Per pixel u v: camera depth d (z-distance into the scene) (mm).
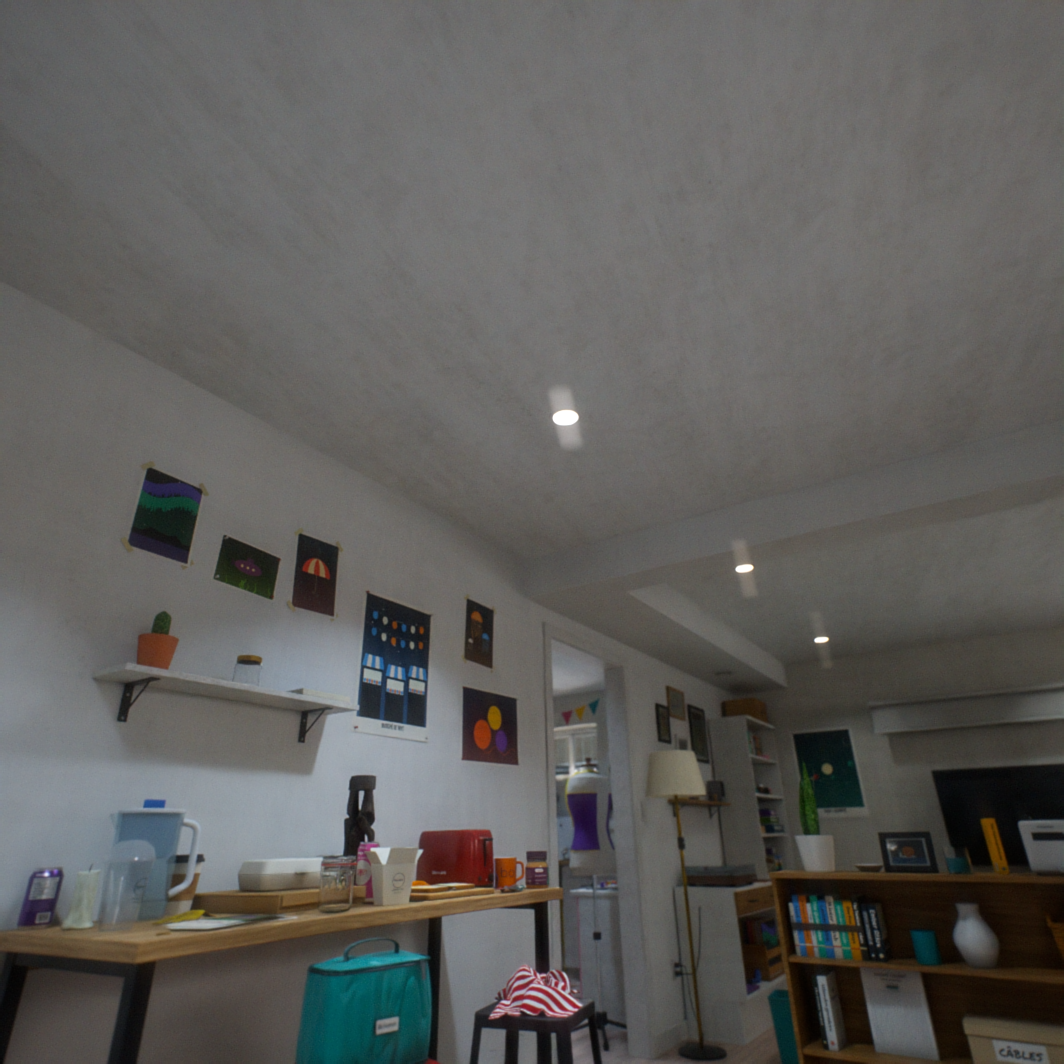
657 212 1732
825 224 1779
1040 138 1581
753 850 5166
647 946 3950
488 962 2853
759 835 5177
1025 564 4062
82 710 1812
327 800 2378
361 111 1482
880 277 1952
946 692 5539
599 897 4617
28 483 1835
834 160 1614
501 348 2192
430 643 3020
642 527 3474
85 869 1735
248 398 2411
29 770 1686
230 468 2371
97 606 1903
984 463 2734
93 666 1859
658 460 2861
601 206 1712
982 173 1658
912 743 5550
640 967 3898
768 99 1478
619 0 1300
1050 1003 2389
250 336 2121
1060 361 2322
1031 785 4964
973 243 1851
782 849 5766
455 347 2184
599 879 5984
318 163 1592
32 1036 1578
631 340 2170
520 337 2146
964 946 2434
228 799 2083
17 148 1553
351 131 1523
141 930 1453
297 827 2256
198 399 2332
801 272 1927
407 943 2523
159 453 2165
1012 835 4931
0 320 1878
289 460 2600
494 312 2043
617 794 4304
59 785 1730
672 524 3411
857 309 2068
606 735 7023
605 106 1482
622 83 1439
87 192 1655
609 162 1603
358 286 1939
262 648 2305
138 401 2150
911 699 5470
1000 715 5160
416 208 1707
